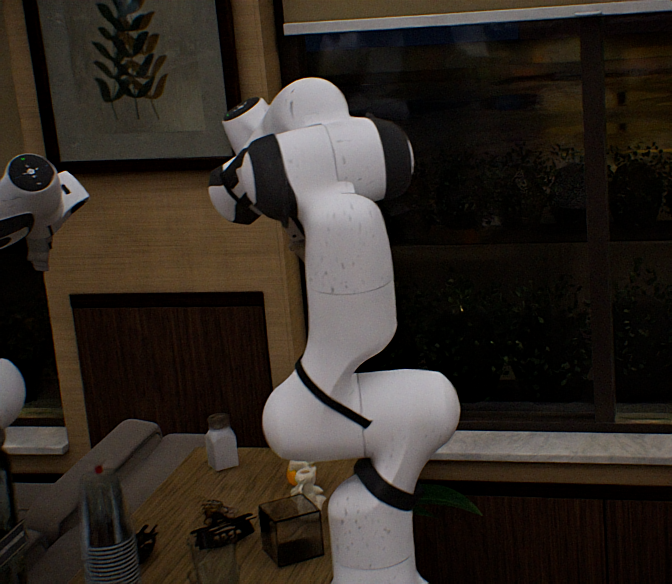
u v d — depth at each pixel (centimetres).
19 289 626.7
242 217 209.2
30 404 418.5
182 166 310.9
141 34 306.3
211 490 245.1
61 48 311.6
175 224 317.9
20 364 414.2
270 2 307.5
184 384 327.6
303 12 306.3
